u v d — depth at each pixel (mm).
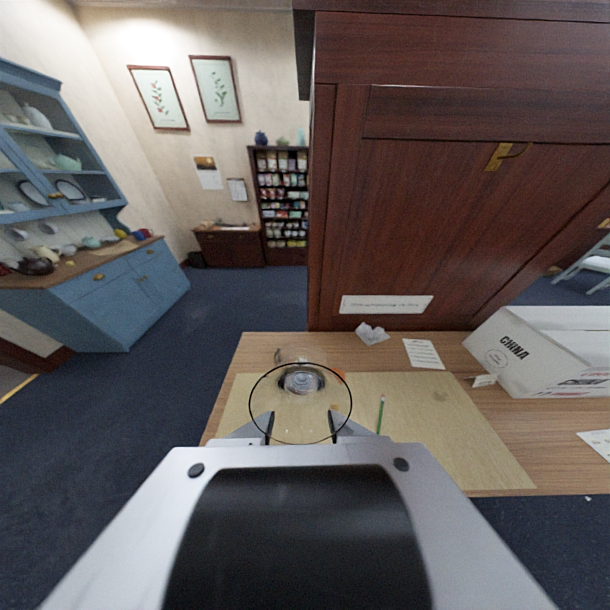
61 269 1316
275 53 1870
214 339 1857
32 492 953
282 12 1698
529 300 2550
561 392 519
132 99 2077
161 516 62
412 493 70
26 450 1096
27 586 737
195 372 1545
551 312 557
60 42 1592
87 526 865
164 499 67
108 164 1980
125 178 2168
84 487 971
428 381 590
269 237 3019
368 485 59
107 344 1614
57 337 1526
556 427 489
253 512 52
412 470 79
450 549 55
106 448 1110
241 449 89
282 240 3199
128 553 53
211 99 2082
